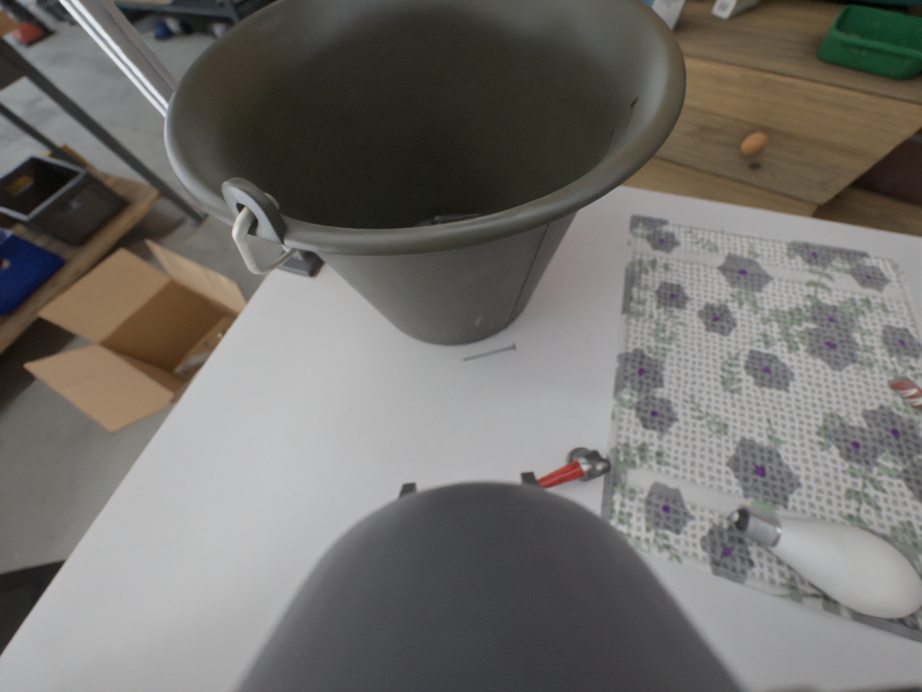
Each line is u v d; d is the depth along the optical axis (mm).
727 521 266
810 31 505
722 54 491
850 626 235
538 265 234
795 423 296
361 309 386
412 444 313
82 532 973
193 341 1203
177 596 270
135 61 210
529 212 122
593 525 53
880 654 227
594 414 314
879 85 434
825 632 234
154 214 1598
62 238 1222
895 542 252
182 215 1581
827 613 239
